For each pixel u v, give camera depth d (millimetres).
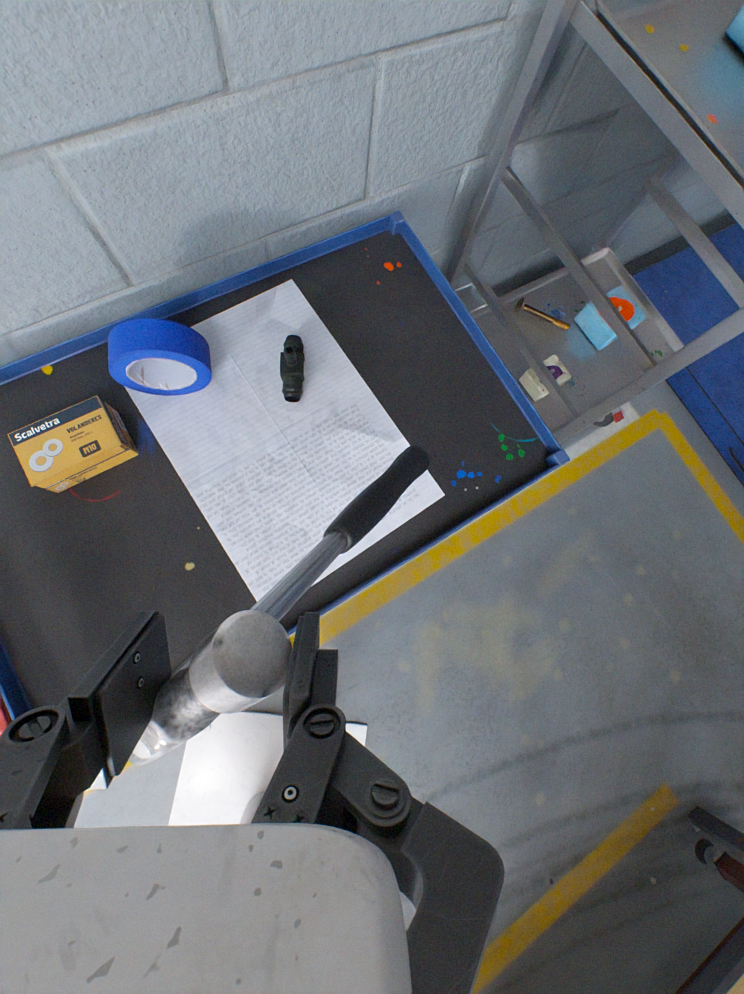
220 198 545
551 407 1074
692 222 993
